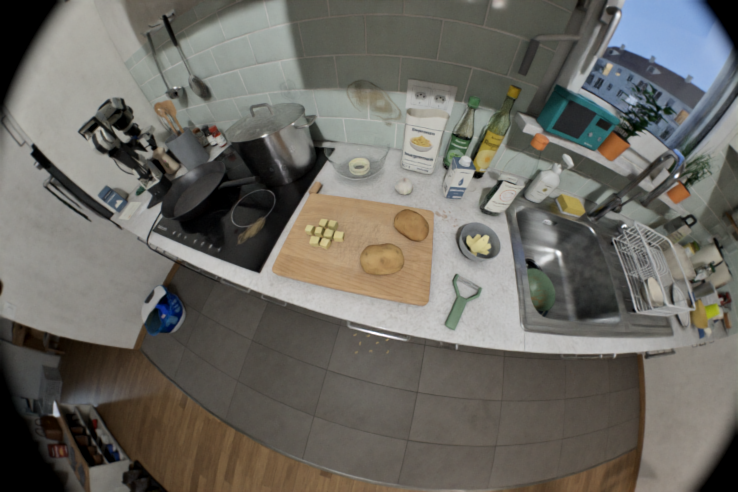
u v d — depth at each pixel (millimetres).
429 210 454
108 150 260
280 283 371
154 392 729
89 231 519
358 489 628
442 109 468
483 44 301
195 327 1041
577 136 326
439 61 365
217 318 1095
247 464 633
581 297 474
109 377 646
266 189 512
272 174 474
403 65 393
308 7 283
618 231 472
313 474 660
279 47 375
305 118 456
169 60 353
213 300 1161
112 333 657
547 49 255
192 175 525
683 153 190
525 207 512
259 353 1008
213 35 316
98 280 591
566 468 553
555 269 583
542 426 755
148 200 518
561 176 525
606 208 426
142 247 934
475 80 381
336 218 436
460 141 471
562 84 306
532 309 344
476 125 487
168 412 686
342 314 343
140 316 914
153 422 607
